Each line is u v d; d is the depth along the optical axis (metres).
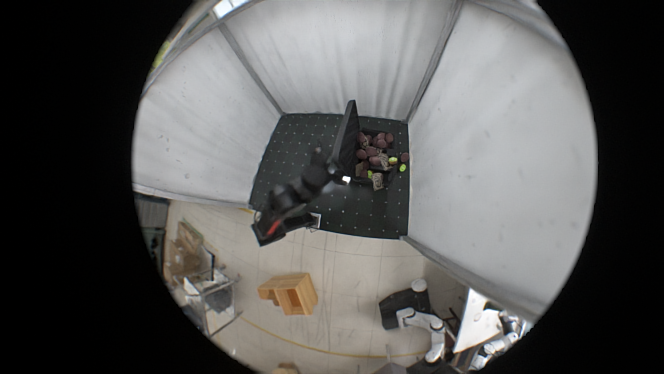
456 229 0.331
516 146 0.168
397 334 0.862
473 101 0.301
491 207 0.215
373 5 0.325
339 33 0.458
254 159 0.827
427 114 0.684
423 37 0.424
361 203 0.794
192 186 0.338
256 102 0.754
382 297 1.108
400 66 0.609
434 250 0.406
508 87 0.173
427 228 0.523
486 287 0.131
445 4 0.257
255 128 0.790
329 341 0.800
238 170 0.677
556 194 0.076
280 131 1.000
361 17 0.379
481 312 0.462
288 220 0.458
